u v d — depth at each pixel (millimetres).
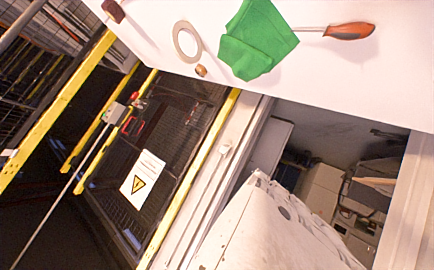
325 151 2394
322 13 217
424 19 175
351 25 203
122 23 518
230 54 380
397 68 237
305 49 282
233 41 326
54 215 3601
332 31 219
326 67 297
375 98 310
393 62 232
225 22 311
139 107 1141
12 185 3054
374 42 219
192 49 462
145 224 4666
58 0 755
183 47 476
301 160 3179
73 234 3386
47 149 6285
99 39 987
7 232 2813
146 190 871
